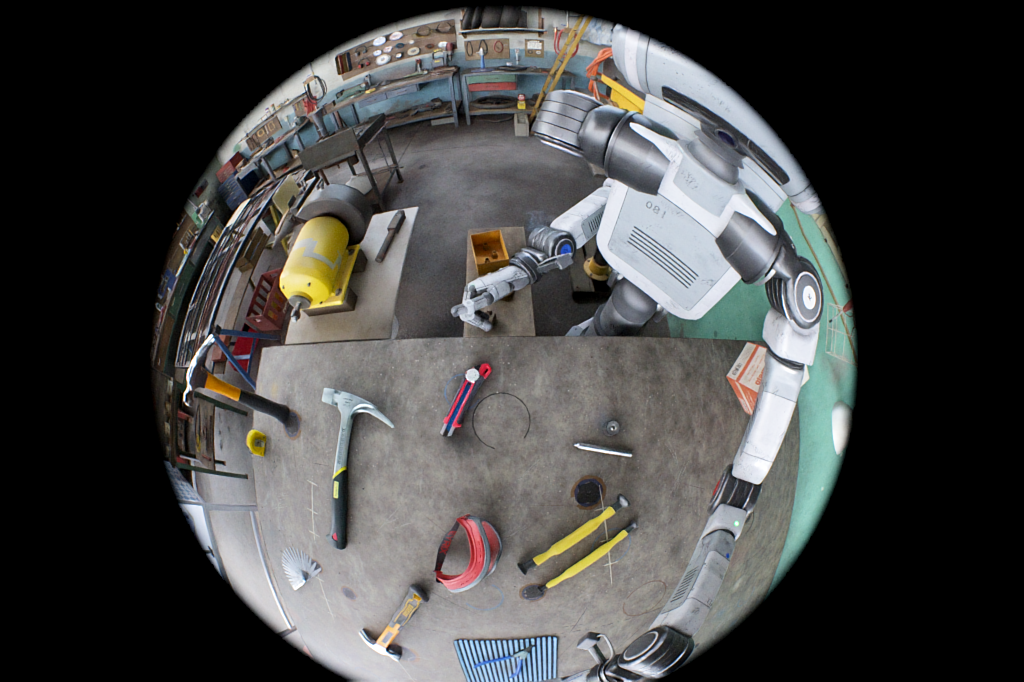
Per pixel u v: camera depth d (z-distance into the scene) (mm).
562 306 1641
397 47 1200
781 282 191
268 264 1920
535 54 1596
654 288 415
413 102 2332
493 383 535
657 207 285
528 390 529
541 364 543
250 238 1515
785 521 351
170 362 1231
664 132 195
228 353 1041
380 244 734
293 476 473
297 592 352
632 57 81
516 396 526
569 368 540
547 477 479
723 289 299
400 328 1624
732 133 91
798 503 349
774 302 232
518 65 1710
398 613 355
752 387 365
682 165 200
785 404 221
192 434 1354
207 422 1012
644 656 101
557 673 291
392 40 1034
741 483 286
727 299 961
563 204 1919
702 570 196
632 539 428
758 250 188
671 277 364
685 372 529
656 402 513
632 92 462
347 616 350
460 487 477
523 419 513
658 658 91
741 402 461
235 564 923
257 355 1612
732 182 173
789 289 179
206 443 961
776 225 157
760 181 167
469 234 1469
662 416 504
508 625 371
